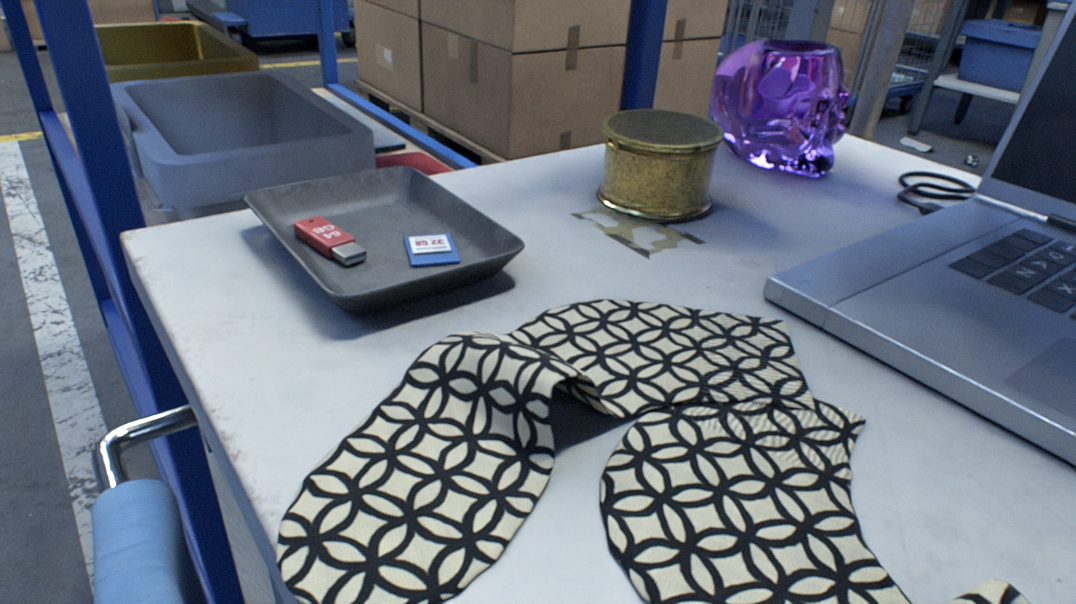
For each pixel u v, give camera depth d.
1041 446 0.253
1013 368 0.277
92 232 0.756
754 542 0.207
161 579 0.259
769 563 0.200
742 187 0.472
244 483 0.218
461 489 0.217
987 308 0.319
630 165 0.402
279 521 0.205
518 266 0.352
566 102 2.298
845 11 3.254
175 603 0.254
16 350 1.474
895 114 3.727
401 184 0.405
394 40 2.674
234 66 0.893
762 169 0.507
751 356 0.291
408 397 0.253
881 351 0.294
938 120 3.677
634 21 0.666
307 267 0.296
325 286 0.285
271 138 0.868
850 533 0.213
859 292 0.325
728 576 0.196
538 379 0.224
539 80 2.193
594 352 0.286
